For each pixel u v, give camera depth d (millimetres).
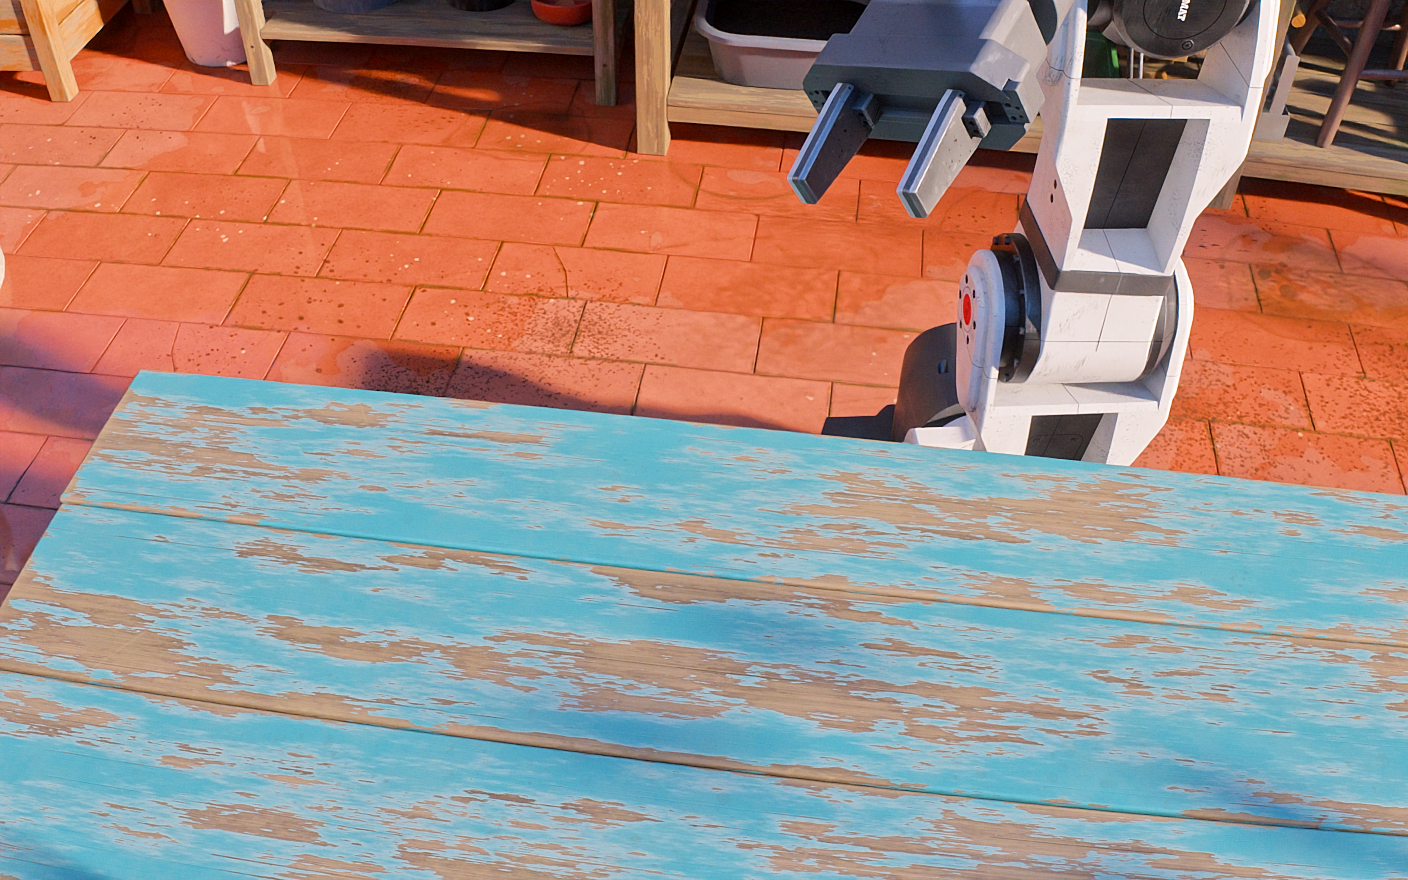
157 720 763
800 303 2233
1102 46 2502
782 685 788
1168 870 703
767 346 2155
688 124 2624
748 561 855
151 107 2678
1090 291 1129
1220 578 847
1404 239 2405
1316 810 727
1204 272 2314
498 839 715
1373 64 2627
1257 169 2385
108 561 847
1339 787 738
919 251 2340
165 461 911
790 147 2569
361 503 886
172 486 894
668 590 837
